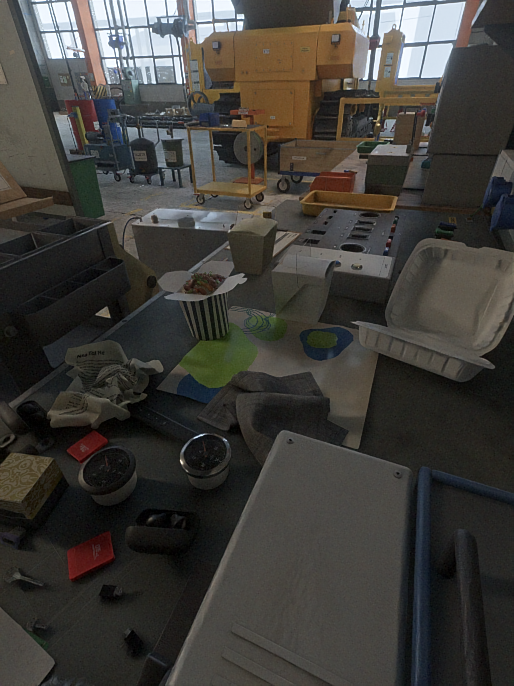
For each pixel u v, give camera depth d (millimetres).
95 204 4244
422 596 185
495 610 211
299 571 200
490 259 620
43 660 292
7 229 944
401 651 174
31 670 287
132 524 379
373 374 567
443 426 482
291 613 185
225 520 381
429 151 1255
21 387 674
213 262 688
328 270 651
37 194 3951
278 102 5705
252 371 533
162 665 199
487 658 139
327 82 5877
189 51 12049
